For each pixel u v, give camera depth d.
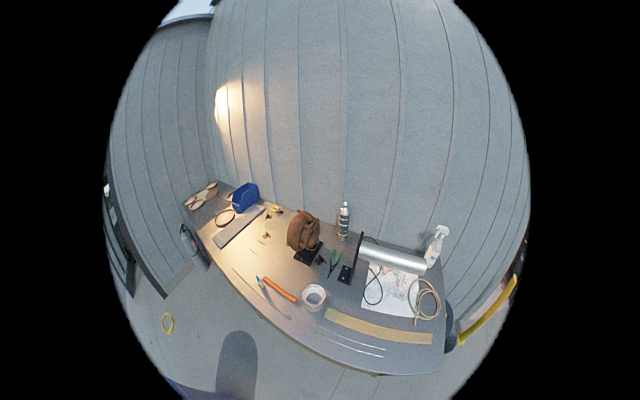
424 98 0.407
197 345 0.599
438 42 0.209
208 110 1.228
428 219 0.609
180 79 0.722
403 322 0.396
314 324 0.454
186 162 1.219
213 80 0.991
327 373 0.705
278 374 0.670
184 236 1.142
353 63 0.499
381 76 0.469
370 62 0.460
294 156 0.894
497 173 0.227
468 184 0.402
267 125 0.897
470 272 0.483
